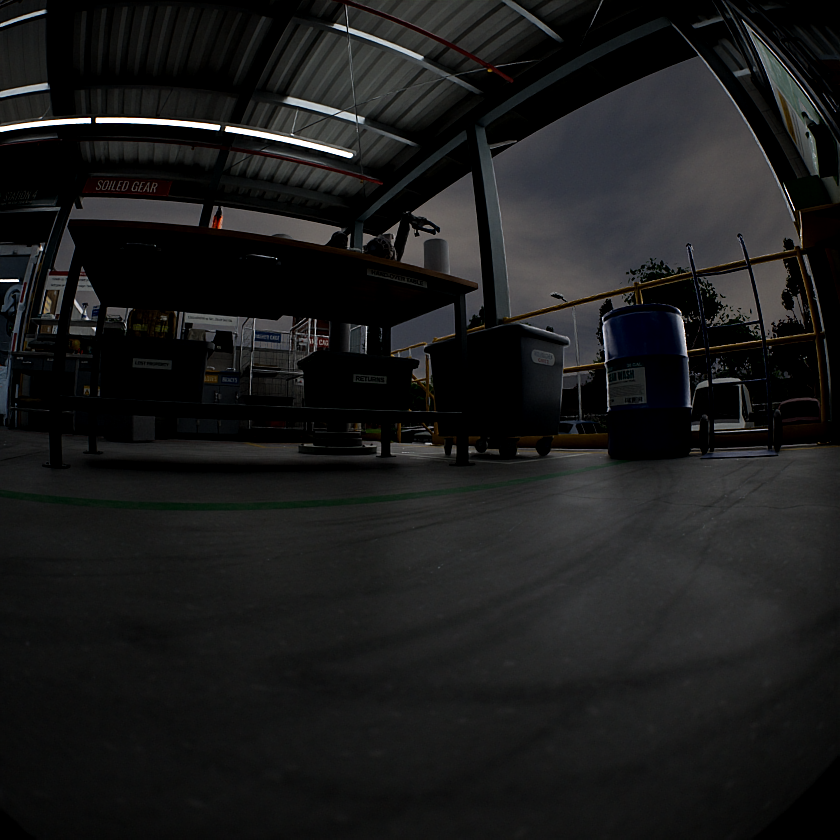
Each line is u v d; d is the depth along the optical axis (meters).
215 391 4.126
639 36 1.647
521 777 0.100
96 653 0.159
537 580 0.368
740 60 0.952
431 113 3.835
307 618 0.291
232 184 4.896
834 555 0.169
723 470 0.922
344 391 1.701
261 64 2.461
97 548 0.360
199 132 3.770
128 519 0.523
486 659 0.223
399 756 0.126
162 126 3.420
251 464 1.647
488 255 3.452
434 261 1.833
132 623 0.219
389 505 0.836
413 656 0.234
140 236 1.100
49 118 1.878
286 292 1.532
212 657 0.204
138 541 0.427
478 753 0.124
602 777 0.084
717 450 1.597
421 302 2.068
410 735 0.144
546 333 2.103
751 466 0.891
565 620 0.266
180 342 1.302
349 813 0.083
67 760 0.054
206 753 0.106
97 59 1.850
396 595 0.352
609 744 0.107
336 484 1.148
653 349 1.559
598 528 0.544
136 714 0.117
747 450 1.381
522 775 0.101
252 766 0.106
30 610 0.168
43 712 0.076
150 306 1.559
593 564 0.390
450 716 0.160
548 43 2.420
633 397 1.622
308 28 2.369
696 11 0.995
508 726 0.144
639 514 0.592
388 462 1.957
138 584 0.296
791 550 0.241
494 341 2.117
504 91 3.122
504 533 0.576
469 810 0.083
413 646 0.249
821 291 1.013
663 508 0.604
